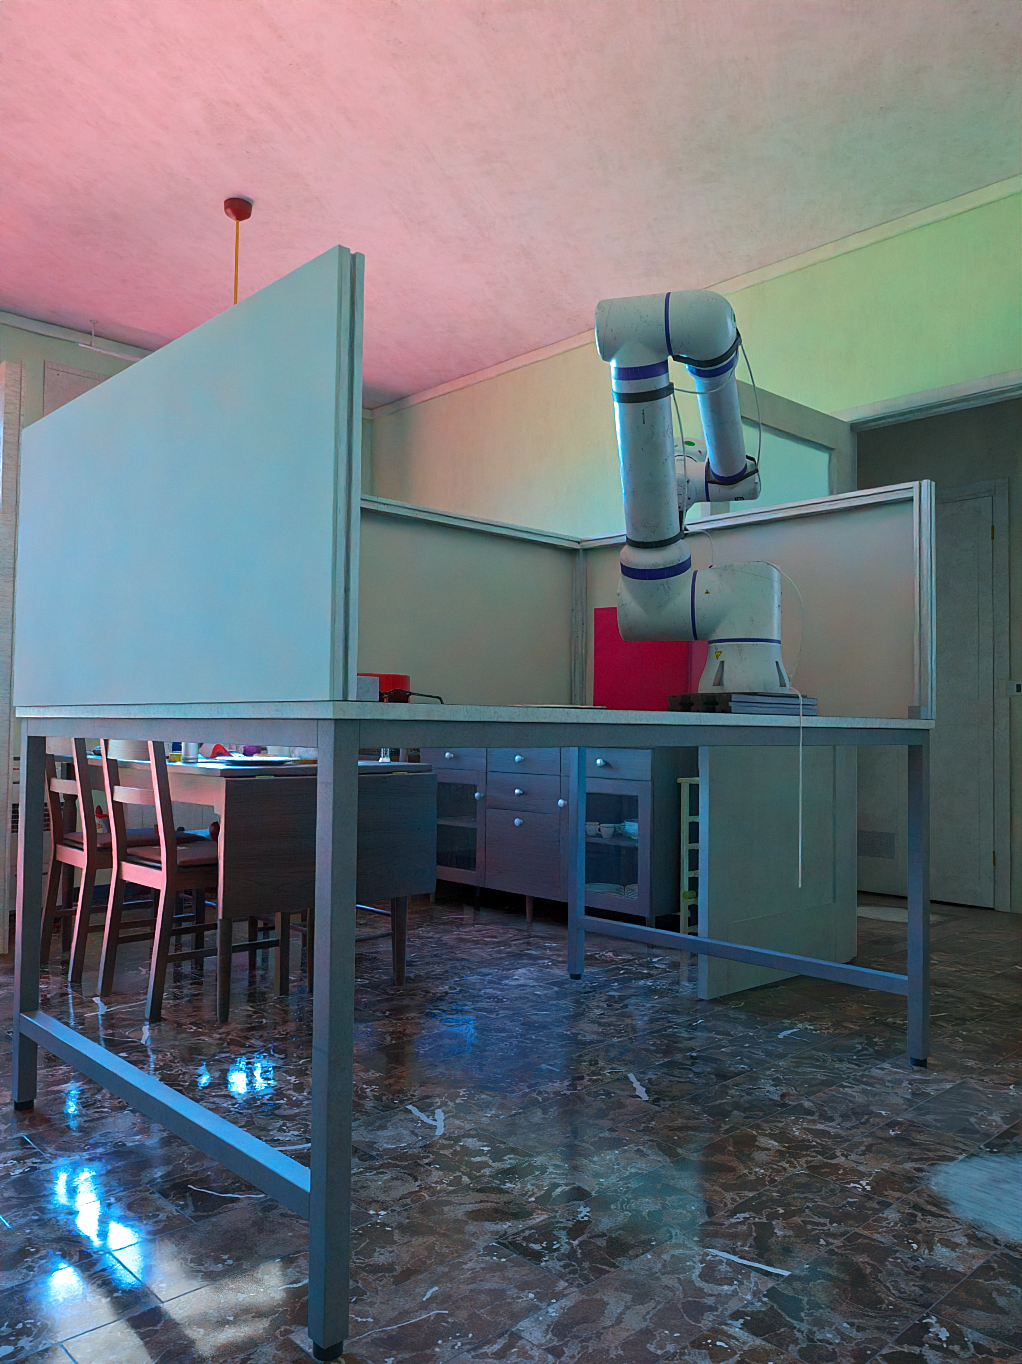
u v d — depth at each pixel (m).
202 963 3.728
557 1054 2.751
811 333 4.090
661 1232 1.780
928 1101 2.427
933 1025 3.060
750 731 2.142
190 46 2.895
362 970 3.668
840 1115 2.334
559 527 5.073
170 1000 3.234
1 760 3.825
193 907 3.732
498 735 1.644
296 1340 1.452
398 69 2.989
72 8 2.742
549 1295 1.577
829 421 3.845
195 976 3.546
